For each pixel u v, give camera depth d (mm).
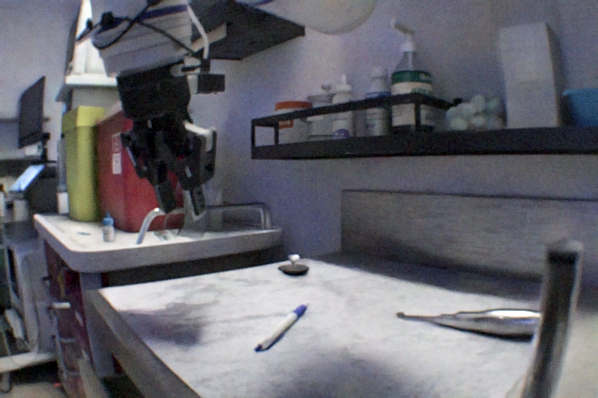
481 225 610
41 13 2868
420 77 619
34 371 1735
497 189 609
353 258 770
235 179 1213
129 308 455
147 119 402
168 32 337
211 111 1319
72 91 1329
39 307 1686
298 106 848
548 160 535
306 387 286
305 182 974
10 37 2698
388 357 334
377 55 789
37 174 1712
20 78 2824
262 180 1107
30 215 1759
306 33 950
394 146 602
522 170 572
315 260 758
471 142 502
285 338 387
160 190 448
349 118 718
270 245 870
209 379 295
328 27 380
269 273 659
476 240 618
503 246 579
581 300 419
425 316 413
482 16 600
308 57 948
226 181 1254
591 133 369
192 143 383
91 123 1021
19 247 1615
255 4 322
